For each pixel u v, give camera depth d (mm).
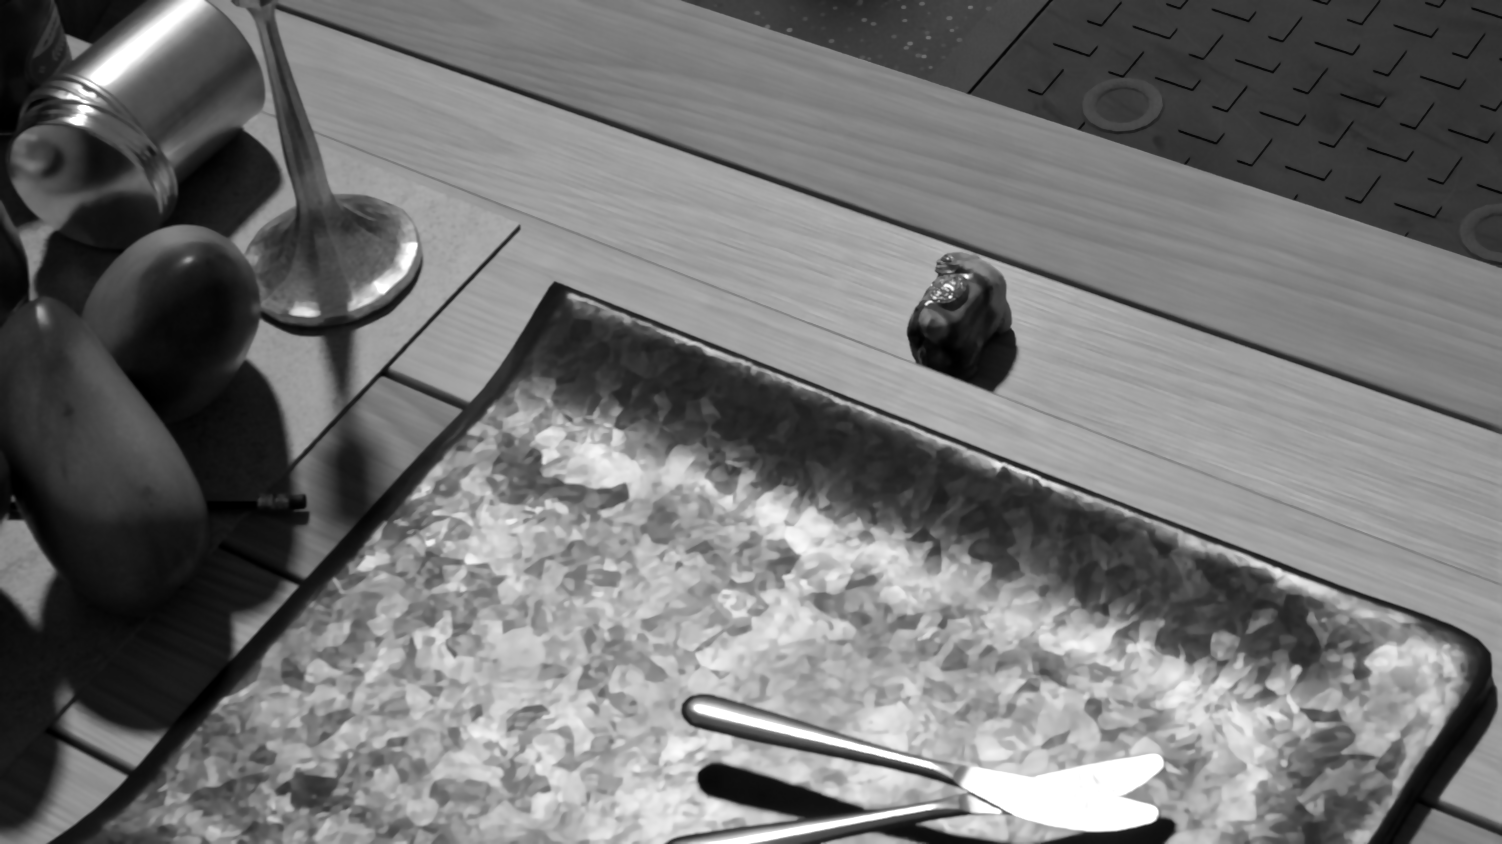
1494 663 1513
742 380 1638
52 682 1533
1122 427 2039
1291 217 2162
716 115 2256
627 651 1536
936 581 1561
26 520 1529
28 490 1511
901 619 1545
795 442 1616
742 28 2319
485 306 1703
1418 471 2003
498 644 1541
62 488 1501
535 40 2320
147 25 1737
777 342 1676
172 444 1537
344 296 1694
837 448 1610
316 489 1618
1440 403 2042
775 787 1477
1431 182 2870
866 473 1600
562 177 2219
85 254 1739
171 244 1575
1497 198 2852
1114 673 1517
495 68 2300
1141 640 1528
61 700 1525
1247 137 2920
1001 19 3043
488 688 1523
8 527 1603
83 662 1541
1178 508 1588
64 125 1681
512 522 1594
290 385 1665
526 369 1664
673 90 2276
